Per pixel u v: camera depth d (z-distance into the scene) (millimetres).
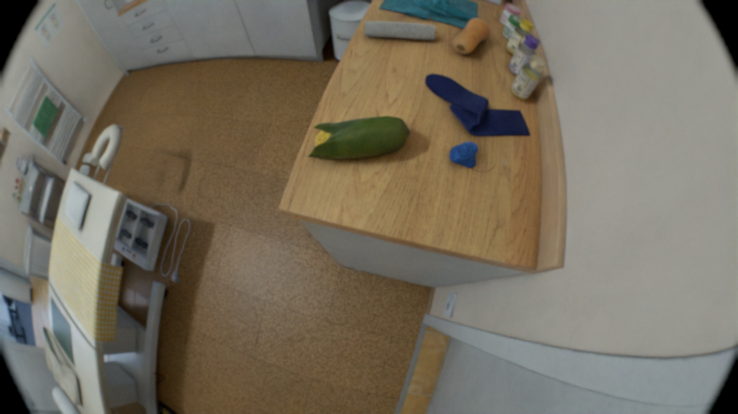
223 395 1053
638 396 95
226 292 1216
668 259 131
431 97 479
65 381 369
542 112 457
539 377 443
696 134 86
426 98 478
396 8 564
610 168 259
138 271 1221
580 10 281
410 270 738
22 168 517
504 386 568
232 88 1569
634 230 198
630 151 214
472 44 480
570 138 374
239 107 1519
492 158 445
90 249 639
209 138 1459
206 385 1062
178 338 1128
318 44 1441
